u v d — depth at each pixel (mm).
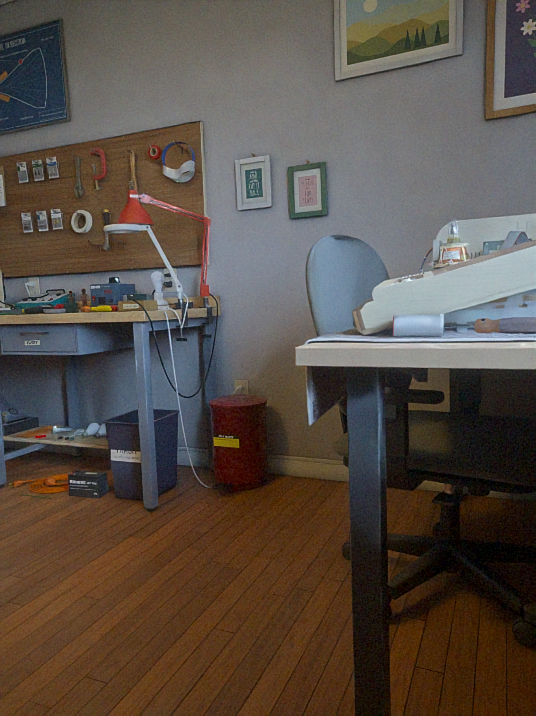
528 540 1787
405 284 754
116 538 1909
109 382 2887
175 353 2704
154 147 2544
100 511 2166
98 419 2944
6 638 1361
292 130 2345
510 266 715
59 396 3036
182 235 2584
